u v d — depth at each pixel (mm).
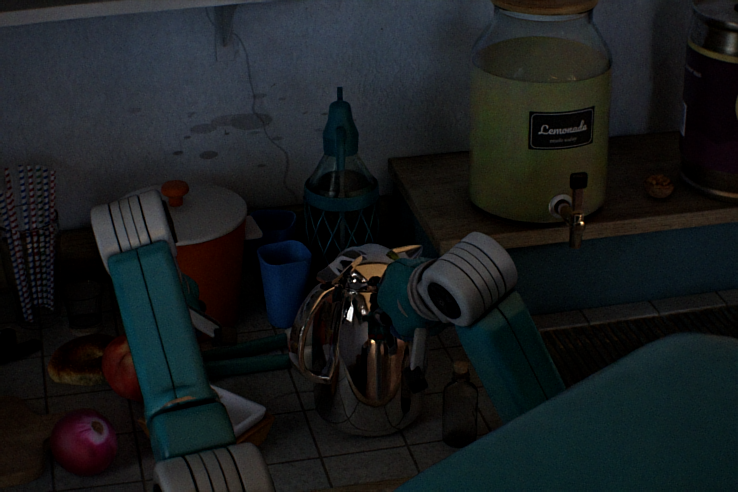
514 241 1868
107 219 1340
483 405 1757
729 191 1933
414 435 1702
